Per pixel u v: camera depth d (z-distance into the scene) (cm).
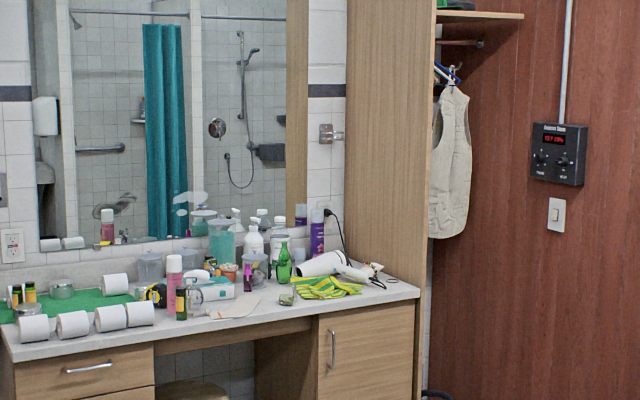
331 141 311.2
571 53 266.8
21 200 258.9
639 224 247.8
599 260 263.1
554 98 275.2
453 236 331.5
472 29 310.5
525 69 286.5
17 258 261.0
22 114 254.6
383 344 274.6
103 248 274.8
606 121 256.0
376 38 288.3
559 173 269.9
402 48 274.4
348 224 316.9
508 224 301.0
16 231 259.3
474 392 327.4
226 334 249.8
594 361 268.5
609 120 254.9
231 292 260.6
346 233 318.9
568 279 276.1
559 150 269.1
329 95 307.7
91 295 262.9
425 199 270.0
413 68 269.6
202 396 270.5
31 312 232.1
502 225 304.1
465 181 311.1
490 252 311.5
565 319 278.9
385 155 289.2
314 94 304.4
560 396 284.0
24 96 253.9
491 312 313.9
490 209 309.5
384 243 294.5
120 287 260.4
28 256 263.0
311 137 307.0
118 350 228.4
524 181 291.6
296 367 277.5
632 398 255.6
